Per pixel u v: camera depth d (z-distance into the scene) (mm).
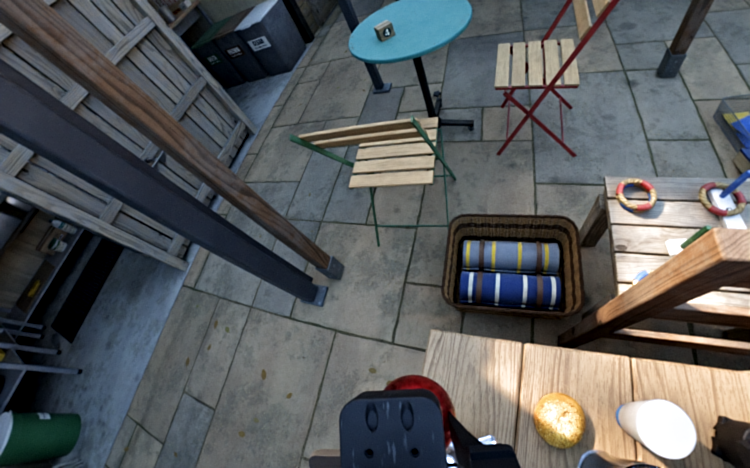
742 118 1171
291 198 2002
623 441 353
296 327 1512
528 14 2190
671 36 1607
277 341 1507
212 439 1338
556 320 1124
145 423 1509
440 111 1940
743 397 326
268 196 2097
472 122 1717
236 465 1237
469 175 1617
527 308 1188
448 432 231
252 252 1120
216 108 2229
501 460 158
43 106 518
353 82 2470
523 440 397
